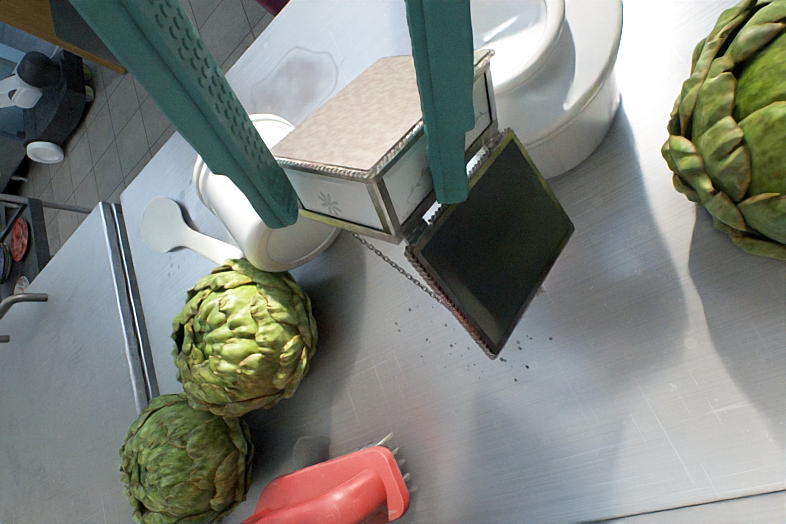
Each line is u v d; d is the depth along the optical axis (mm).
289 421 383
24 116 2803
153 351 516
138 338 537
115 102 2495
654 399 232
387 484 282
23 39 3483
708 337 221
